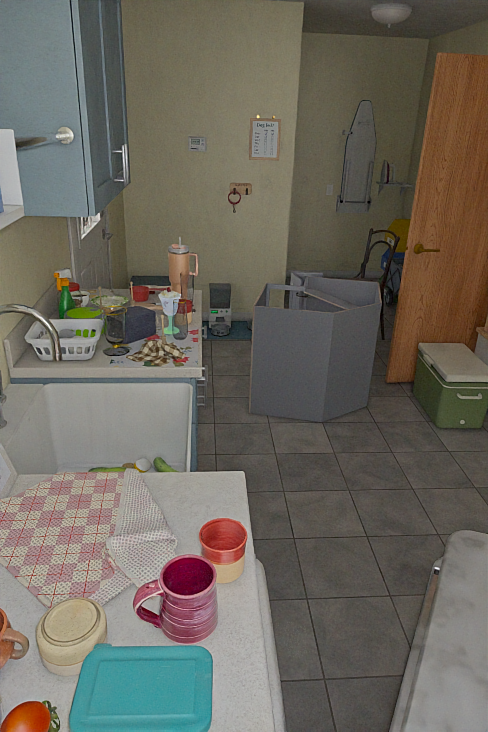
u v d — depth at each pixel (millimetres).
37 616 908
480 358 3697
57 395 1786
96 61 1648
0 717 734
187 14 3887
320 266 6292
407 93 5583
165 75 4039
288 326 3103
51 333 1416
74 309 2058
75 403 1801
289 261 6240
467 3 3739
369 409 3485
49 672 818
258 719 765
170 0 3844
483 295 3669
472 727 708
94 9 1618
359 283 3654
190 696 695
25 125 1474
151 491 1217
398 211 6090
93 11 1603
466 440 3185
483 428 3317
